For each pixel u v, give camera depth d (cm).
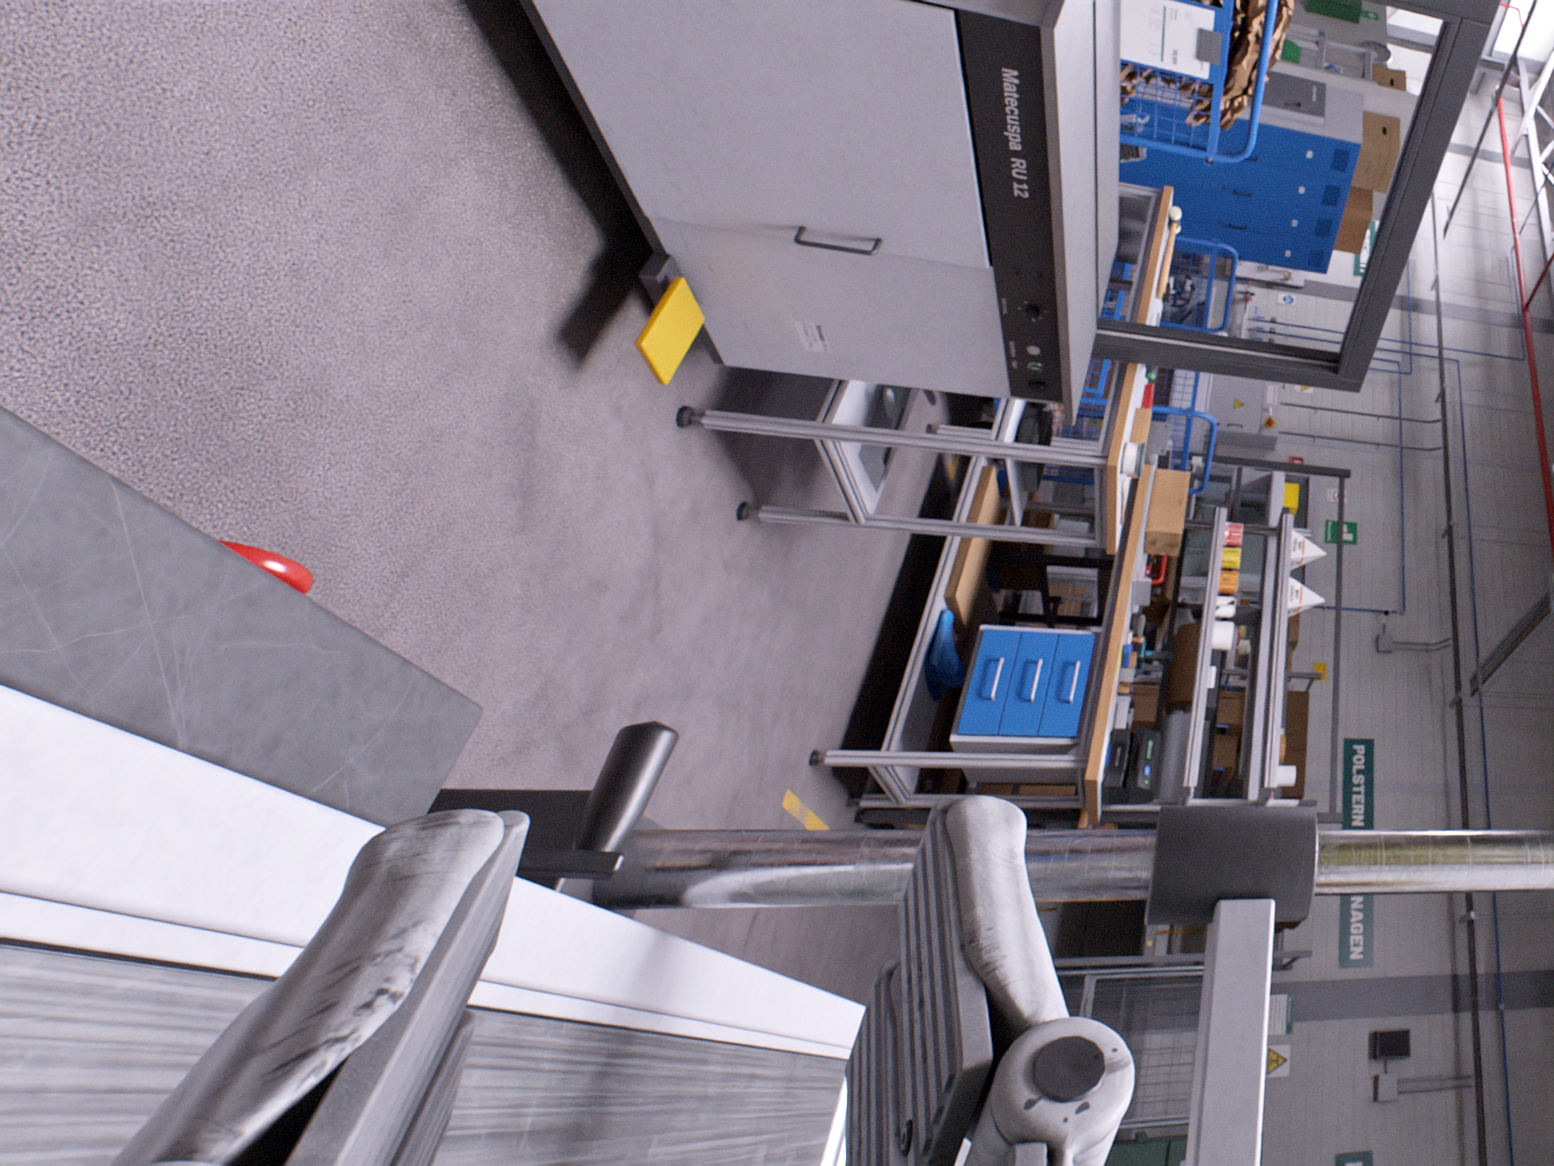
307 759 28.4
